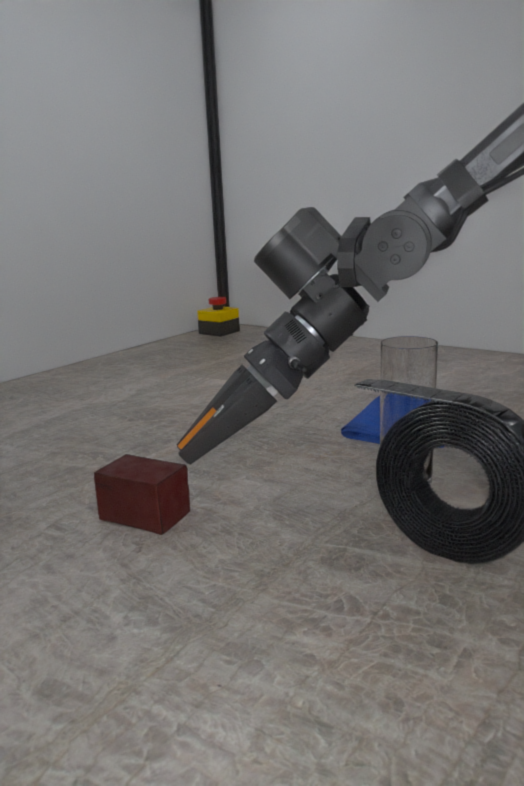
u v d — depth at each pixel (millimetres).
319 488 673
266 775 343
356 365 1140
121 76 1239
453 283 1209
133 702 397
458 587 496
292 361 577
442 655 425
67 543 587
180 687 407
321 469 719
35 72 1099
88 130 1199
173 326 1450
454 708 381
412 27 1134
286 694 398
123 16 1223
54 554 569
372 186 1257
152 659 434
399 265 560
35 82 1102
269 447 788
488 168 530
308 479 695
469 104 1110
